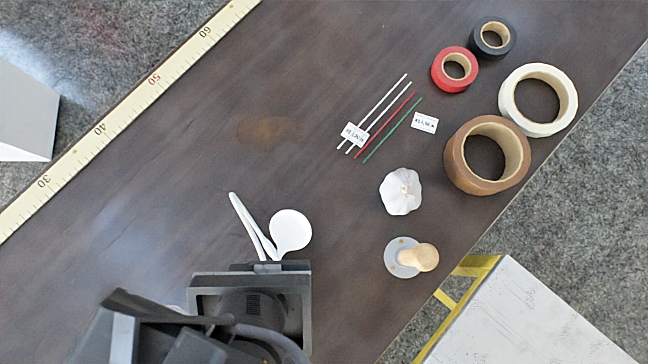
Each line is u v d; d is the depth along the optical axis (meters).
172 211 0.532
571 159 1.440
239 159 0.546
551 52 0.578
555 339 0.487
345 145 0.550
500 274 0.500
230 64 0.570
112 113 0.551
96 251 0.522
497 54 0.556
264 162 0.545
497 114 0.560
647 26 0.587
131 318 0.203
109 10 1.528
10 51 1.494
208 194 0.537
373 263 0.522
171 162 0.544
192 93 0.562
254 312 0.296
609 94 1.486
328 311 0.511
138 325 0.203
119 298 0.235
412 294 0.516
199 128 0.553
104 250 0.522
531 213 1.403
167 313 0.246
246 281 0.325
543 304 0.494
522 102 0.564
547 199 1.413
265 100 0.561
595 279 1.365
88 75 1.480
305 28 0.581
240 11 0.581
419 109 0.561
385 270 0.521
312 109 0.559
